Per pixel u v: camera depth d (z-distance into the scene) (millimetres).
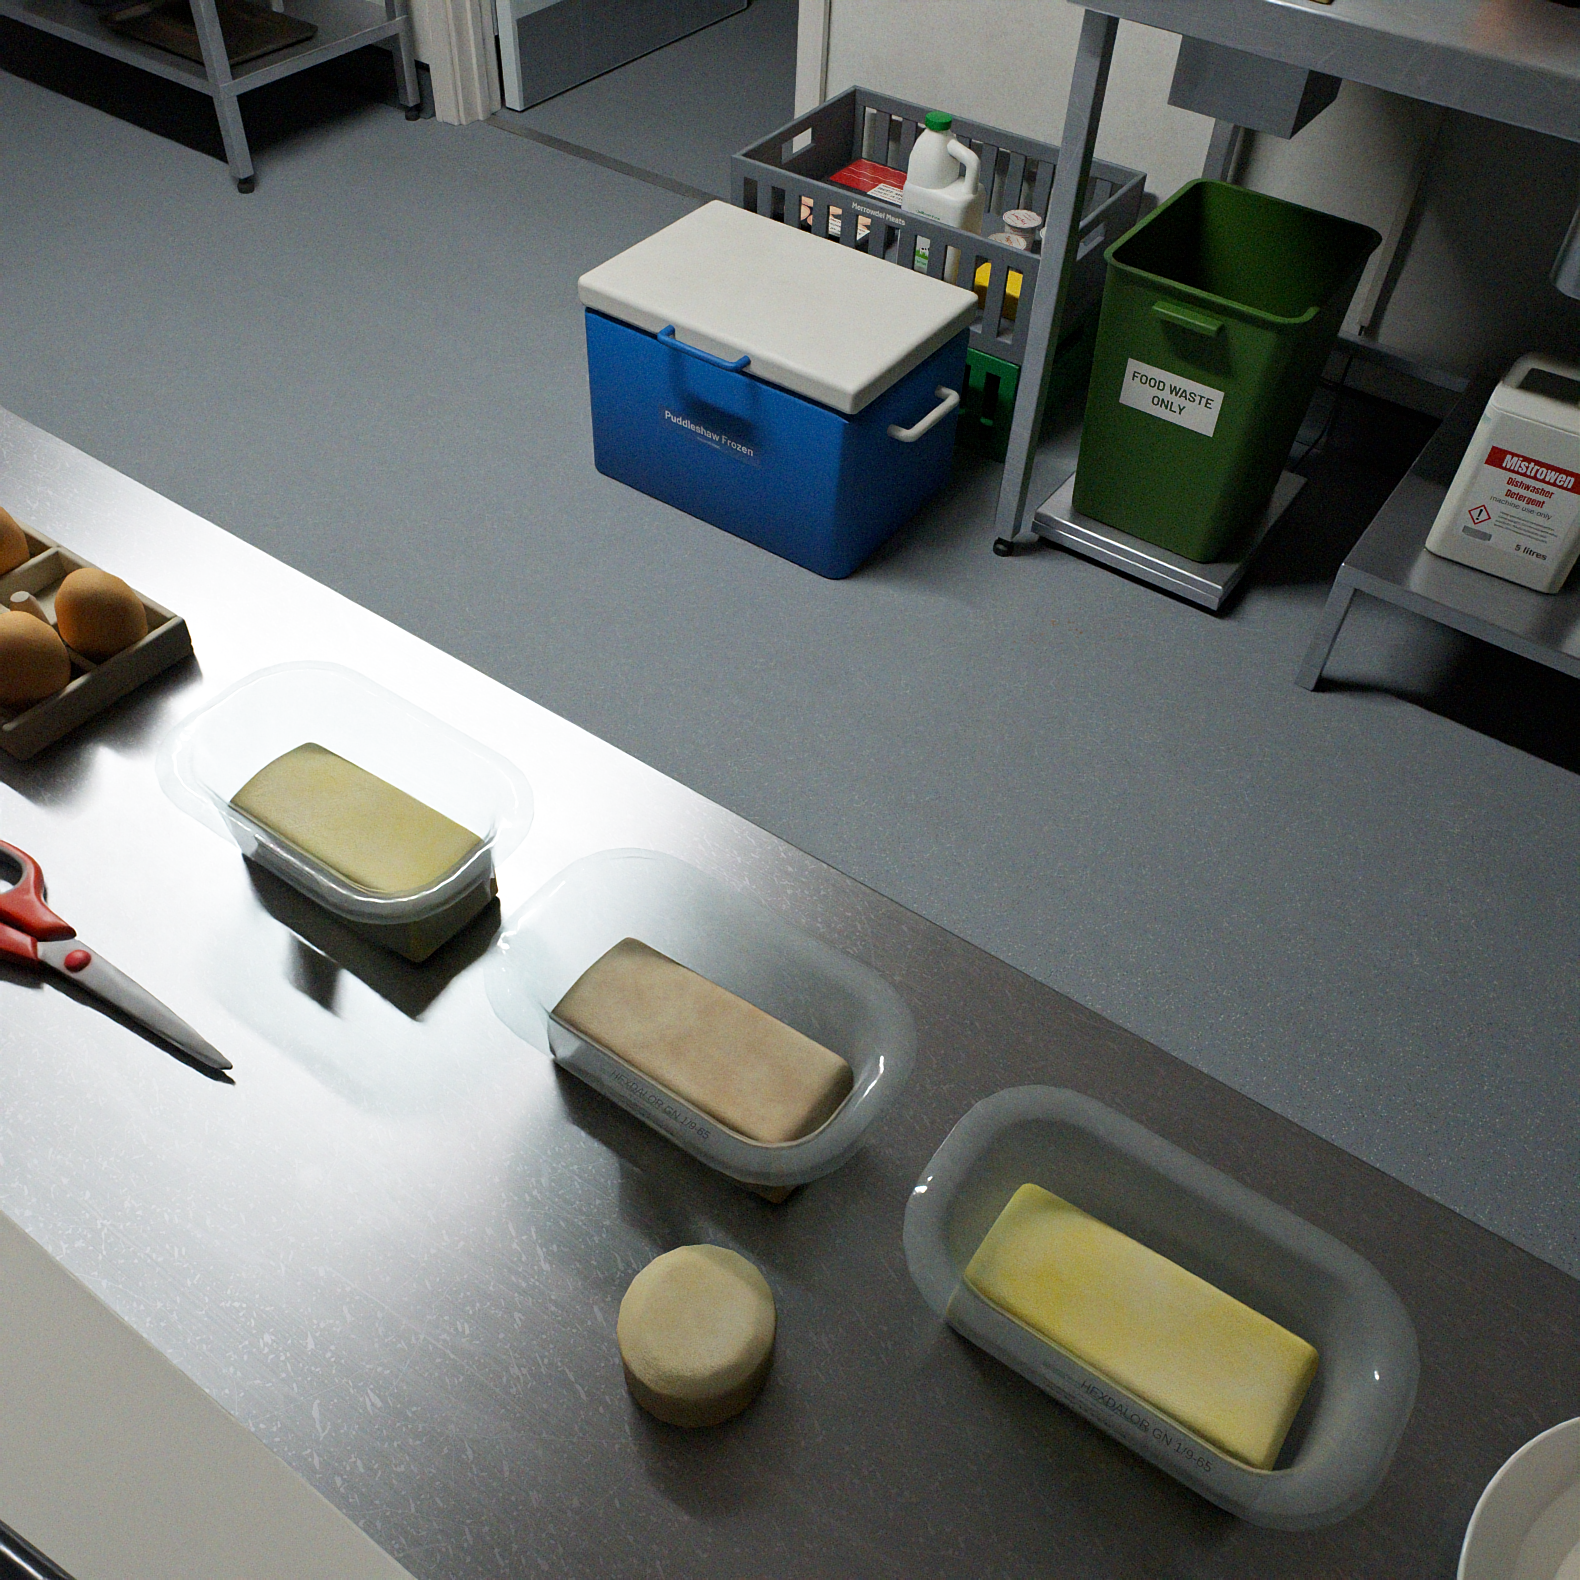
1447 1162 1622
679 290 2199
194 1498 488
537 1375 533
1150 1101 623
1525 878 1917
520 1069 622
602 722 2049
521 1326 545
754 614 2224
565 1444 517
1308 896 1881
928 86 2657
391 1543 492
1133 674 2164
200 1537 480
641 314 2180
